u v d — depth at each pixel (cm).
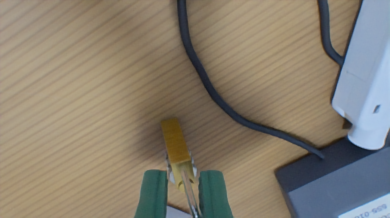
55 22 13.3
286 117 19.6
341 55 17.9
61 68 14.4
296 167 21.3
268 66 17.1
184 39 14.6
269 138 20.3
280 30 16.1
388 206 21.7
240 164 21.0
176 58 15.5
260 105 18.5
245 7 14.9
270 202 24.2
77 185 18.5
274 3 15.2
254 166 21.4
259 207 24.2
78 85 15.1
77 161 17.5
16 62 13.8
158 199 12.2
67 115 15.8
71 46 14.0
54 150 16.8
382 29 14.9
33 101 15.0
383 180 20.8
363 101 16.7
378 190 21.0
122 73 15.3
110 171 18.5
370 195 21.1
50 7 12.9
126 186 19.5
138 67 15.3
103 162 18.0
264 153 21.0
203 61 16.0
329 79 18.7
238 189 22.4
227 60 16.3
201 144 19.1
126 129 17.2
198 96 17.1
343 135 21.9
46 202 18.6
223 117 18.4
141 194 12.6
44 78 14.5
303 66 17.7
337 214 21.4
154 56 15.2
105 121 16.5
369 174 20.4
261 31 15.8
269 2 15.1
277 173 21.6
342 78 18.0
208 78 16.2
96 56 14.5
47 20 13.2
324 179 20.0
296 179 20.5
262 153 20.9
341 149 20.9
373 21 15.3
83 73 14.8
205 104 17.5
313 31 16.6
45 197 18.4
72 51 14.1
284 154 21.5
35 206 18.6
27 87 14.5
